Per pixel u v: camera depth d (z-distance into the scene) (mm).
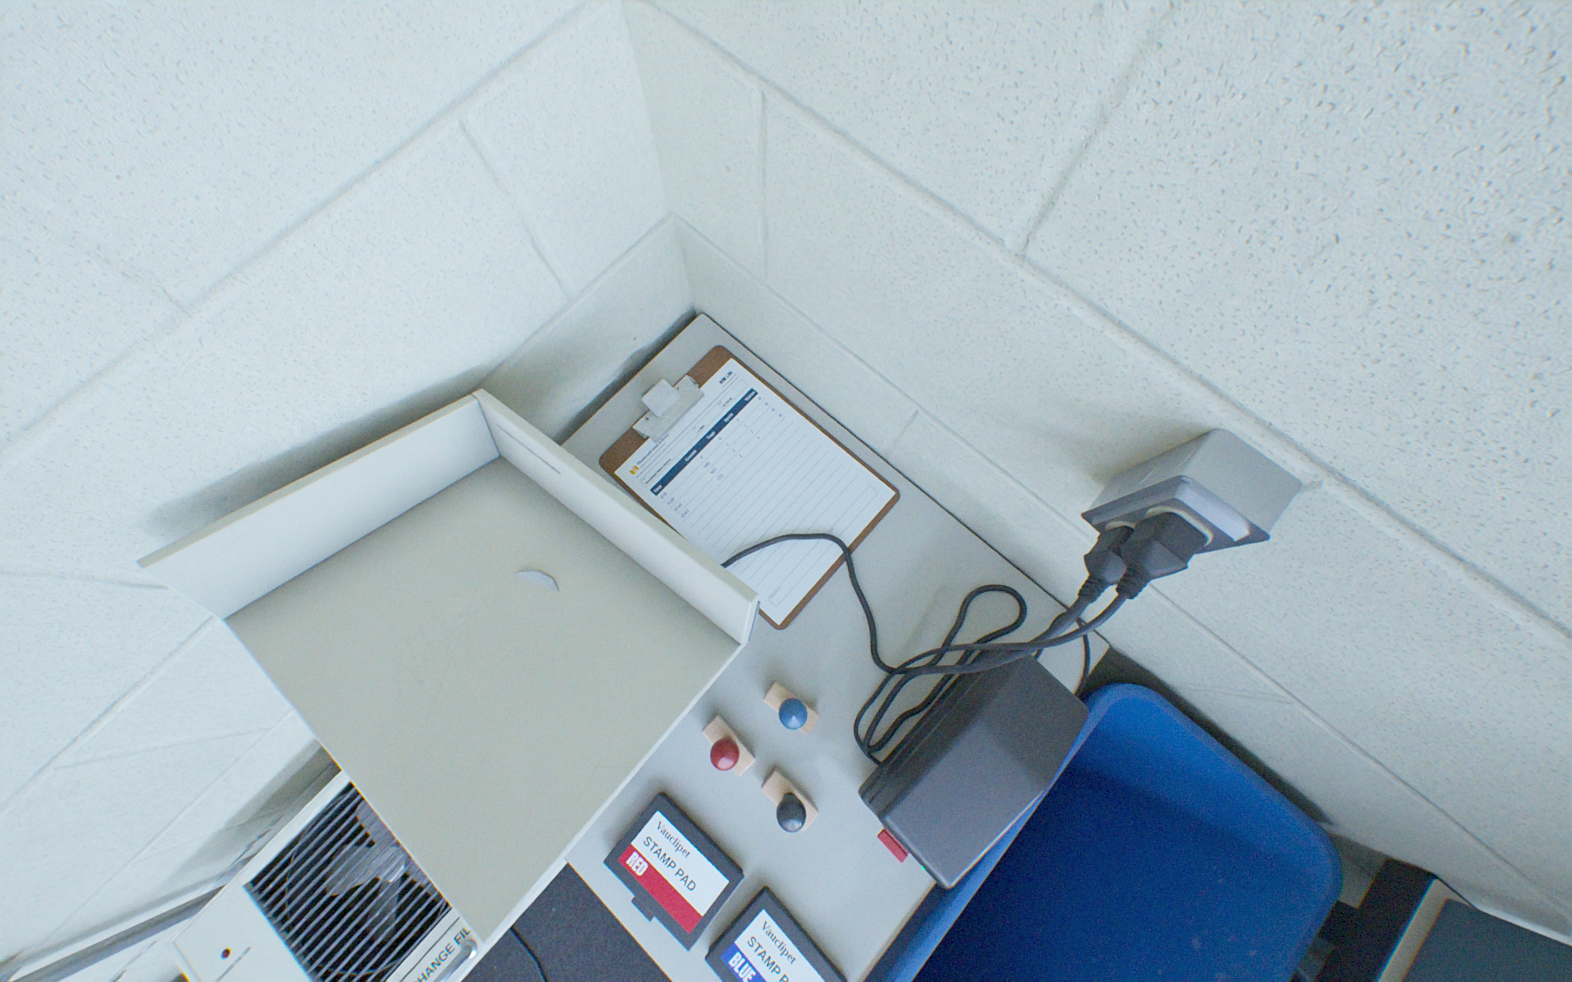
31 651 364
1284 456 279
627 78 416
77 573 353
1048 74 224
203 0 234
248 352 342
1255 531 280
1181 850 653
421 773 348
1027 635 593
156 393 319
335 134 301
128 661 426
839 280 439
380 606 415
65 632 373
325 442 429
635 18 375
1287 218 204
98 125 235
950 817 448
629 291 592
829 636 596
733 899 534
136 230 266
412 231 369
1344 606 325
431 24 301
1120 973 606
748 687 584
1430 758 372
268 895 756
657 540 409
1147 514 317
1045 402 376
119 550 364
